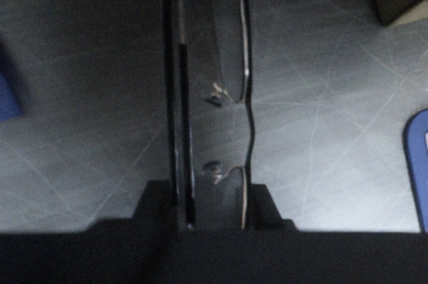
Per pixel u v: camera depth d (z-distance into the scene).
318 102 0.147
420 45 0.156
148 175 0.133
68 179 0.125
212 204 0.141
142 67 0.127
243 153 0.142
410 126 0.158
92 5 0.120
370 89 0.153
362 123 0.154
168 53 0.099
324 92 0.147
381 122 0.157
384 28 0.151
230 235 0.055
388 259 0.054
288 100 0.144
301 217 0.153
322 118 0.149
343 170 0.155
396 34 0.152
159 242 0.050
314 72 0.145
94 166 0.127
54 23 0.118
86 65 0.122
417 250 0.059
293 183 0.149
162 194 0.107
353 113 0.152
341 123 0.151
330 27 0.144
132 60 0.126
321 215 0.155
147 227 0.052
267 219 0.099
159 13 0.126
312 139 0.149
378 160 0.159
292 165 0.148
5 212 0.122
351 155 0.155
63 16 0.118
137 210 0.094
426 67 0.159
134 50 0.125
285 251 0.052
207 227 0.142
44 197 0.124
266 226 0.096
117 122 0.127
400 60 0.155
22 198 0.122
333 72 0.147
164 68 0.099
